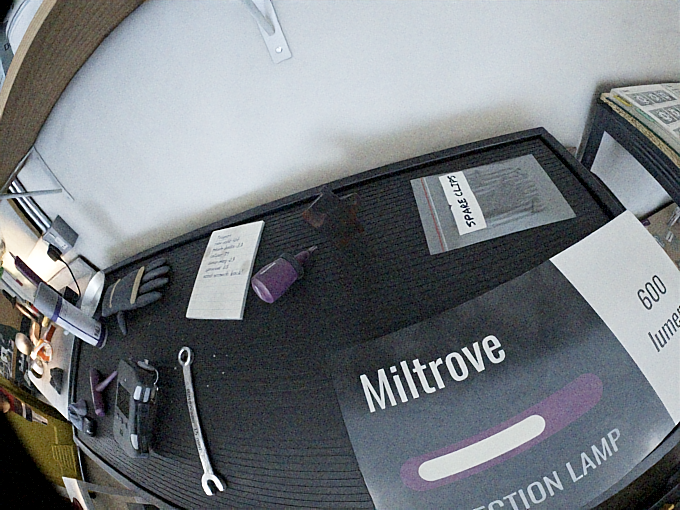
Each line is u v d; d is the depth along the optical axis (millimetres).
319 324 250
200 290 296
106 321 293
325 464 158
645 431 80
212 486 132
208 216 429
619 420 96
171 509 87
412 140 411
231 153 352
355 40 279
